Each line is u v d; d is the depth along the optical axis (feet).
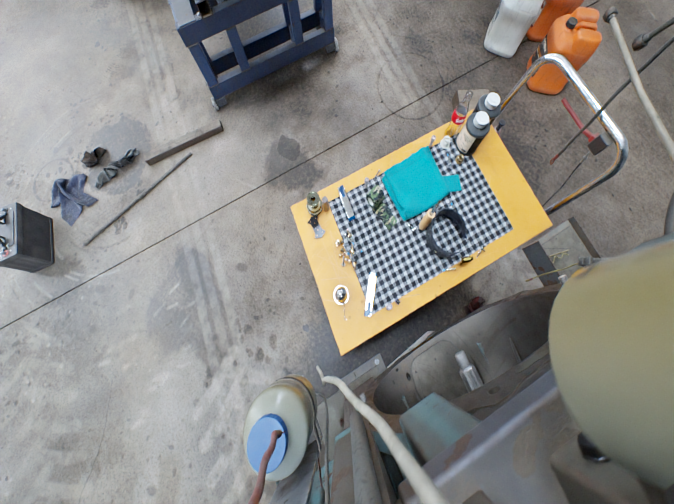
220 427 4.795
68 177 6.186
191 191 6.029
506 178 3.100
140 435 4.788
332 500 0.526
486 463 0.489
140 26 7.373
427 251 2.890
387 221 2.984
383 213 3.005
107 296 5.449
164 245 5.709
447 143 3.152
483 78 6.681
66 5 7.643
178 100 6.693
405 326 5.181
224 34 7.235
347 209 2.996
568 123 6.293
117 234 5.795
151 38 7.250
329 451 3.711
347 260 2.812
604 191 5.828
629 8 7.186
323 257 2.899
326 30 6.366
